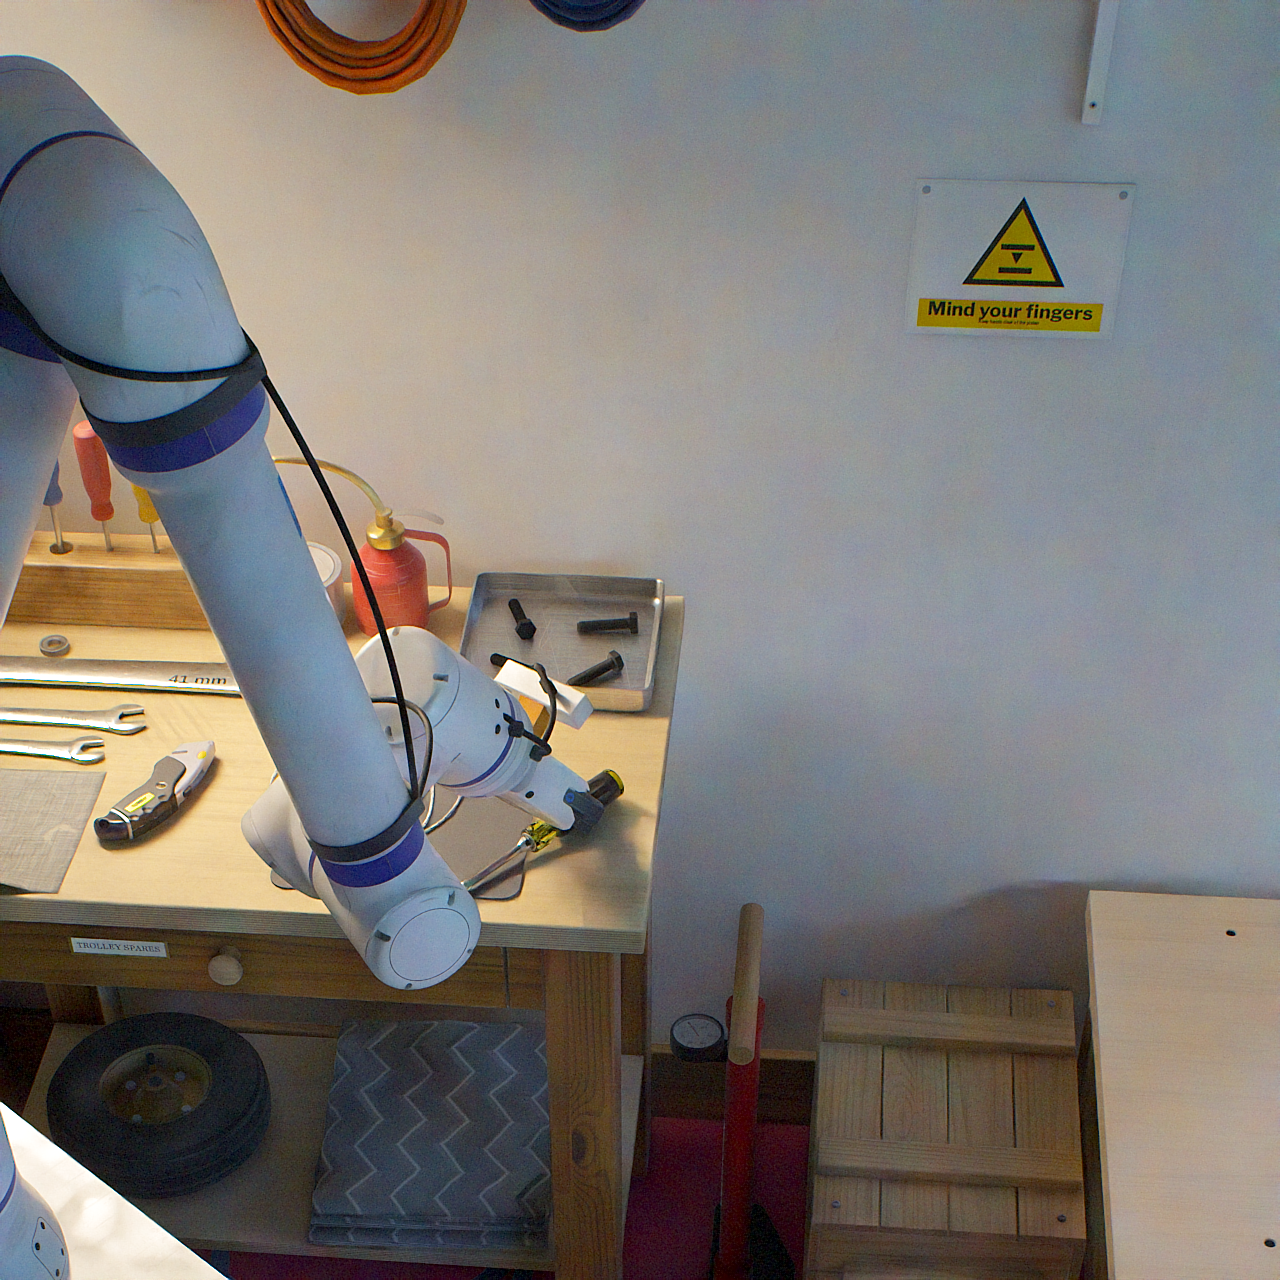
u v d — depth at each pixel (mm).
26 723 2376
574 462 2437
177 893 2196
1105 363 2301
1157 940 2684
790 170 2193
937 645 2556
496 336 2343
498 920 2162
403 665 1921
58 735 2362
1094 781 2668
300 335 2363
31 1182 1967
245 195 2262
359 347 2366
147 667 2416
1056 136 2146
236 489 1559
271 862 1972
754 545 2488
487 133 2195
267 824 1966
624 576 2531
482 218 2256
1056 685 2579
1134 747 2629
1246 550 2436
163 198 1439
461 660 1943
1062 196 2183
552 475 2451
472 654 2435
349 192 2250
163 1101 2752
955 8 2074
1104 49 2067
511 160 2212
